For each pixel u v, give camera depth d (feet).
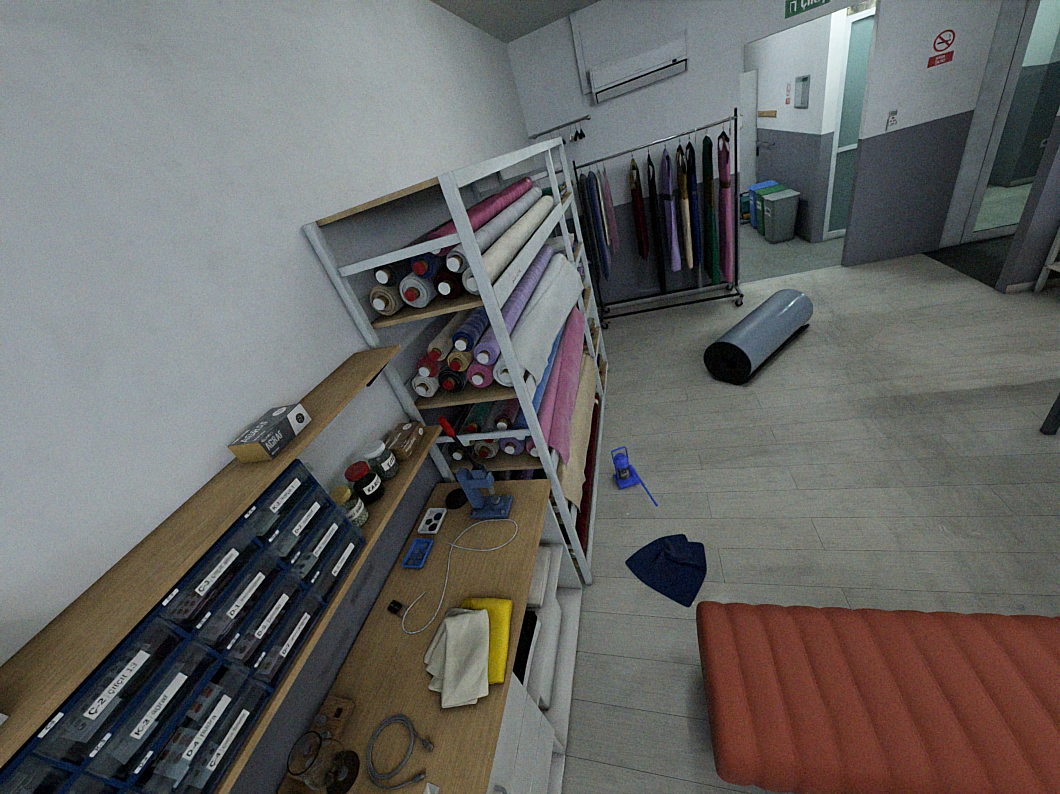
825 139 13.835
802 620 4.165
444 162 7.182
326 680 3.675
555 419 5.865
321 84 4.479
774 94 17.676
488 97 9.877
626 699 5.255
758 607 4.463
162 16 2.966
